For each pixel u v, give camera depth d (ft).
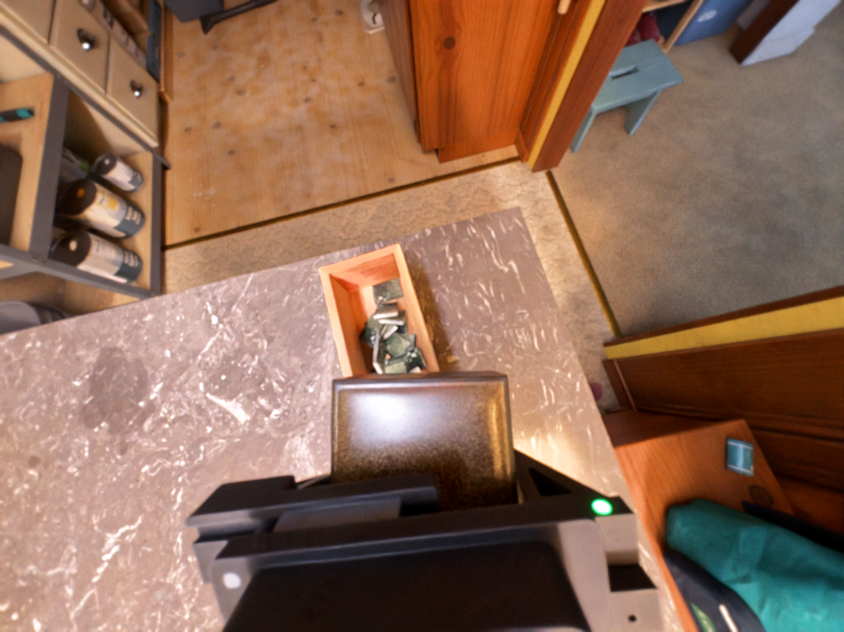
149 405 1.053
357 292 1.070
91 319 1.164
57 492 1.002
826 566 1.225
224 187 4.765
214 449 0.994
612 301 3.764
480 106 3.719
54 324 1.172
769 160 4.081
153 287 4.077
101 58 4.010
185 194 4.794
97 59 3.946
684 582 1.585
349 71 5.193
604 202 4.129
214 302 1.138
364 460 0.417
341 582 0.231
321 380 1.024
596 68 2.944
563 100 3.247
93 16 4.105
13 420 1.082
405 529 0.254
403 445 0.413
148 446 1.016
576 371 0.961
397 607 0.207
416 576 0.225
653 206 4.052
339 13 5.600
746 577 1.348
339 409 0.438
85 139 4.356
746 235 3.838
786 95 4.321
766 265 3.718
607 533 0.321
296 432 0.986
